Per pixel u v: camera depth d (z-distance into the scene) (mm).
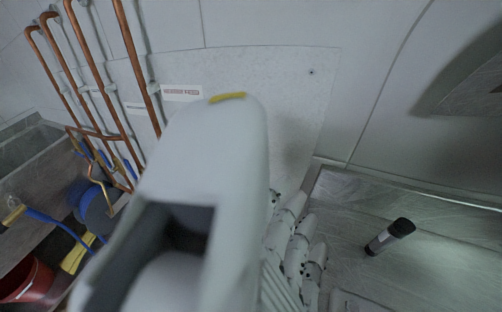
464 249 209
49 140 1013
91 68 345
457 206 191
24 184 592
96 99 490
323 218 286
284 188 127
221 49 236
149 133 463
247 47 217
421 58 143
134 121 462
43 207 672
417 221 230
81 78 459
